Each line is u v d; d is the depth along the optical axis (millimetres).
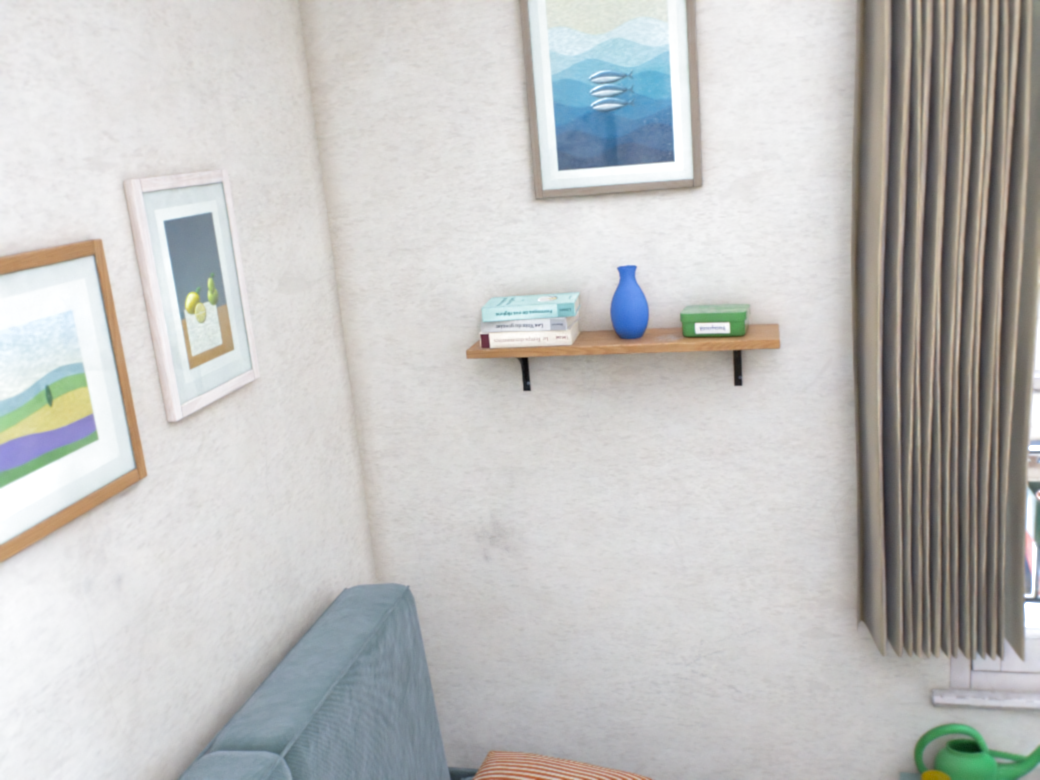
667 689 2435
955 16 1783
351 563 2391
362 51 2183
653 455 2281
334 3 2169
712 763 2462
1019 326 1915
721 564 2315
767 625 2330
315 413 2220
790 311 2124
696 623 2370
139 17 1624
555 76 2090
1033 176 1829
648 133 2079
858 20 1884
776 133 2034
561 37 2066
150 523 1622
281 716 1718
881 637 2092
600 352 2078
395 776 2012
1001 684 2243
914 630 2087
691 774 2484
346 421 2381
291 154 2136
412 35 2149
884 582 2073
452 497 2428
